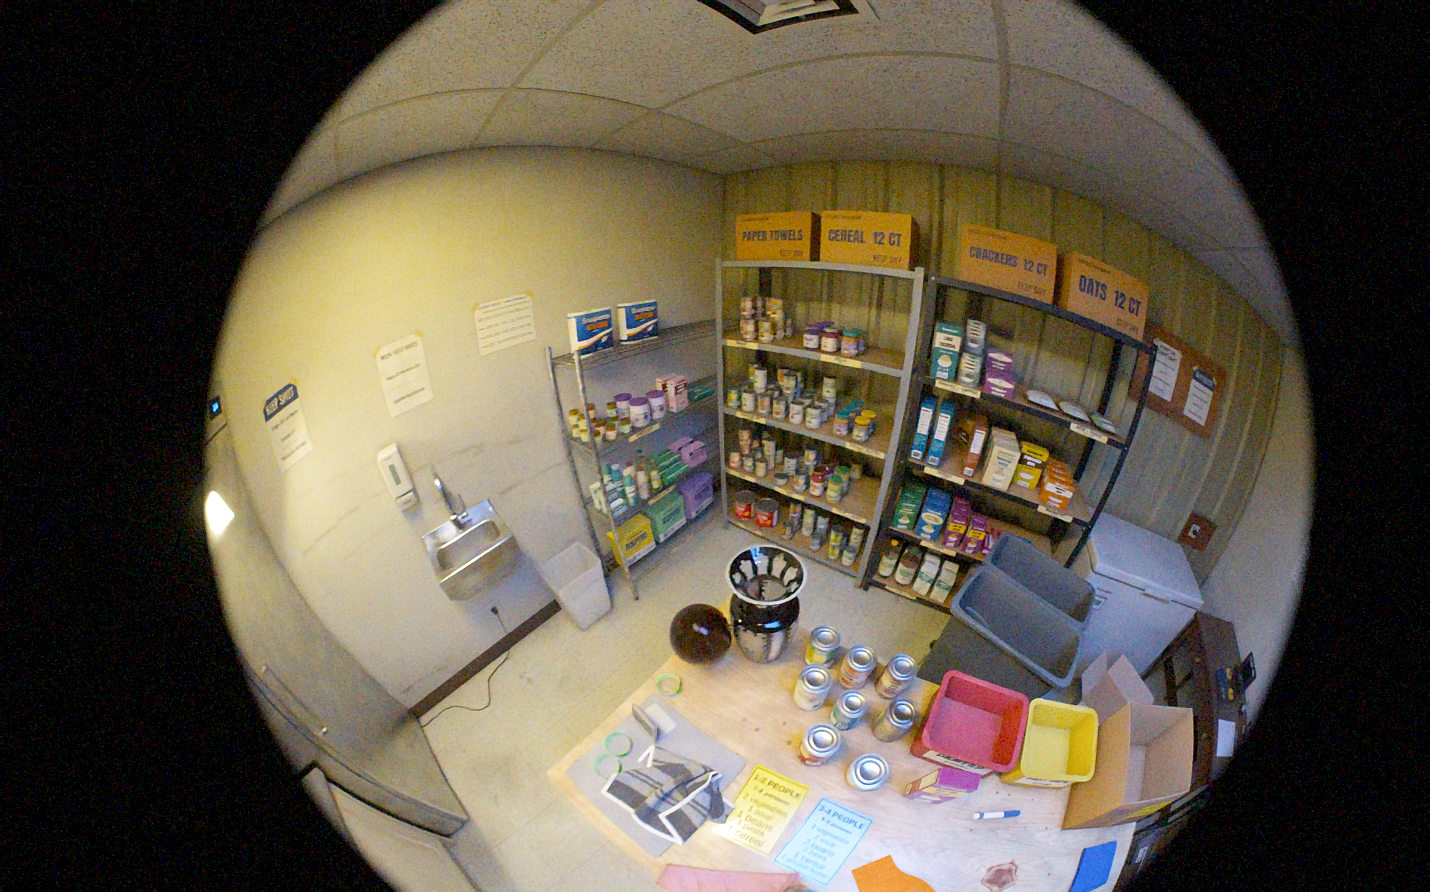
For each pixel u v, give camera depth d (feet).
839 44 1.372
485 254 3.084
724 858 1.219
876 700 2.298
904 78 1.726
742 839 1.354
